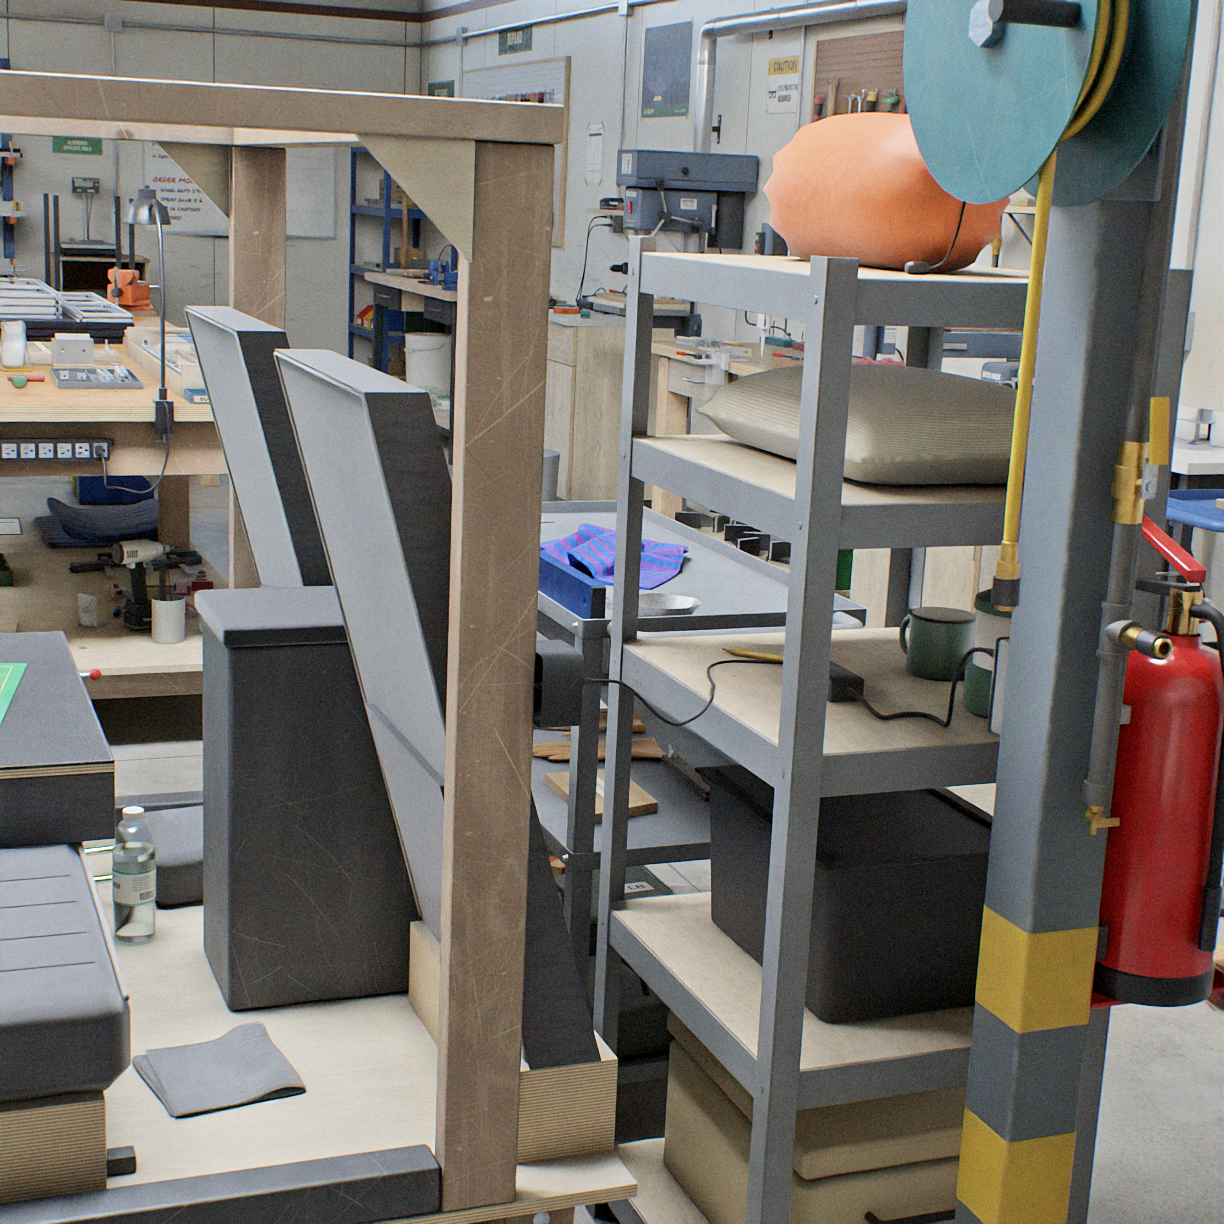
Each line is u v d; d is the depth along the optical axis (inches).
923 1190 92.58
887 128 85.64
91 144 457.84
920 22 71.71
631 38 348.46
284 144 108.16
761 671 96.14
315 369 86.50
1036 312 66.23
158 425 179.59
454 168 73.57
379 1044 100.63
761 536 267.21
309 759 101.74
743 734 86.56
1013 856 78.94
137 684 190.81
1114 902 80.31
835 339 77.85
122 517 253.52
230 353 109.80
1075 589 75.09
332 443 88.00
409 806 95.54
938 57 70.61
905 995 91.52
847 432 83.95
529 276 76.11
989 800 187.40
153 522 247.17
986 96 67.68
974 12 67.34
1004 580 68.20
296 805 102.07
